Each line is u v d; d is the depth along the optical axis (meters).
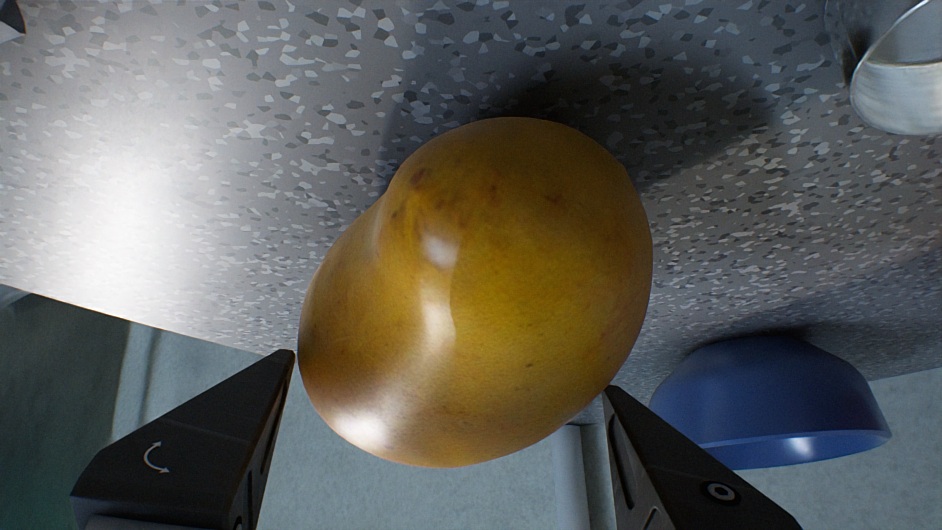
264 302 0.231
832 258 0.212
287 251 0.194
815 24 0.116
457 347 0.116
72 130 0.138
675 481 0.138
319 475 0.595
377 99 0.132
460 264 0.102
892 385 0.367
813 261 0.213
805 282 0.230
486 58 0.122
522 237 0.101
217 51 0.119
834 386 0.253
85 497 0.109
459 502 0.505
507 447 0.146
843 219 0.187
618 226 0.111
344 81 0.127
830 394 0.250
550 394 0.130
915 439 0.352
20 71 0.120
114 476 0.114
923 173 0.164
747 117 0.142
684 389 0.273
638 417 0.162
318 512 0.582
